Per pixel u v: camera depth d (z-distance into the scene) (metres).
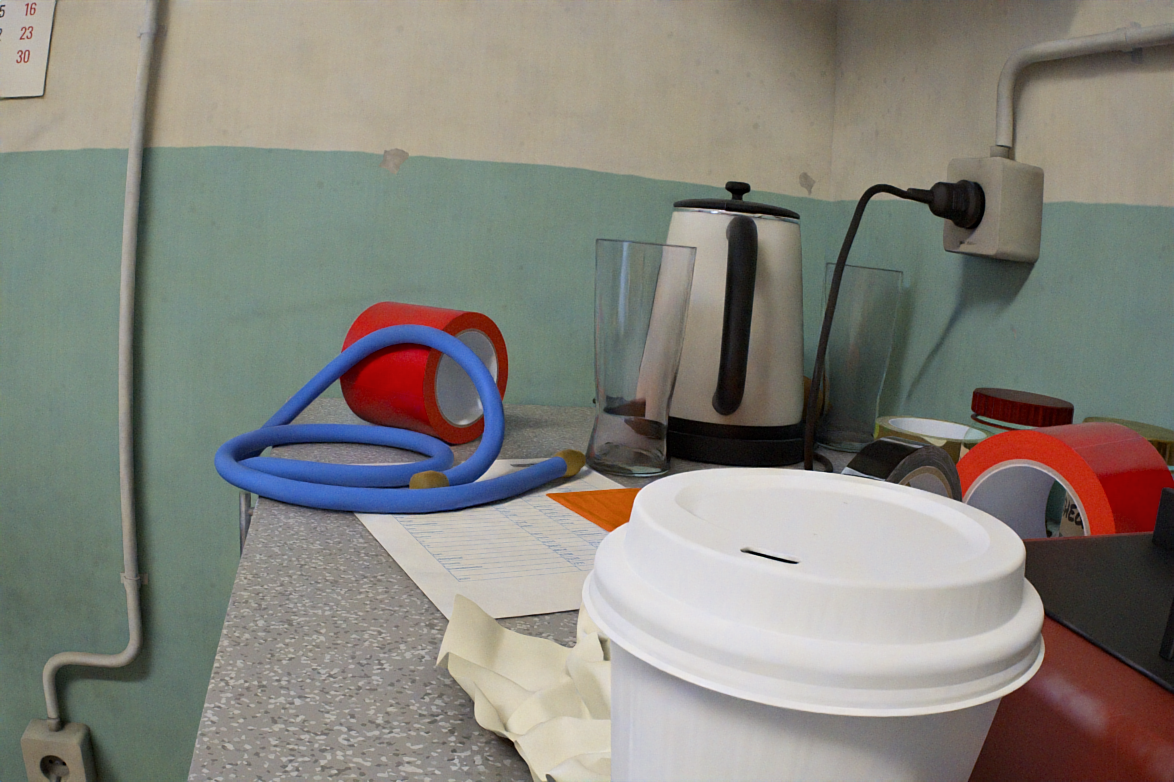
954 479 0.400
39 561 0.955
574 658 0.331
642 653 0.152
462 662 0.349
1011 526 0.474
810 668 0.135
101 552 0.970
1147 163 0.573
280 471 0.629
